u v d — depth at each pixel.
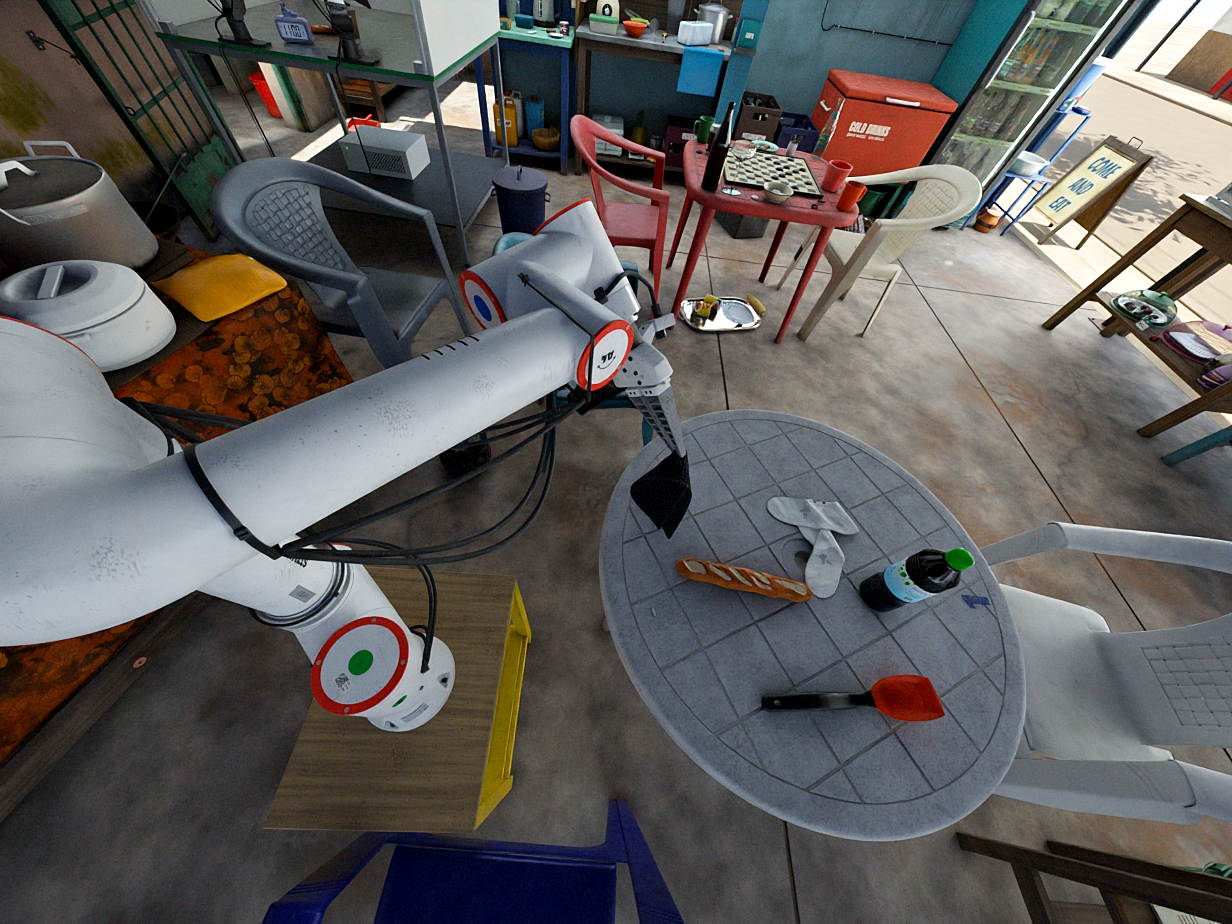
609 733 1.168
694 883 1.006
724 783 0.571
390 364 1.437
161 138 2.289
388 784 0.611
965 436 2.031
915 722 0.627
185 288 0.970
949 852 1.089
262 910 0.912
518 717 1.168
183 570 0.220
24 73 1.749
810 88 3.270
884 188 3.407
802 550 0.783
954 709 0.644
